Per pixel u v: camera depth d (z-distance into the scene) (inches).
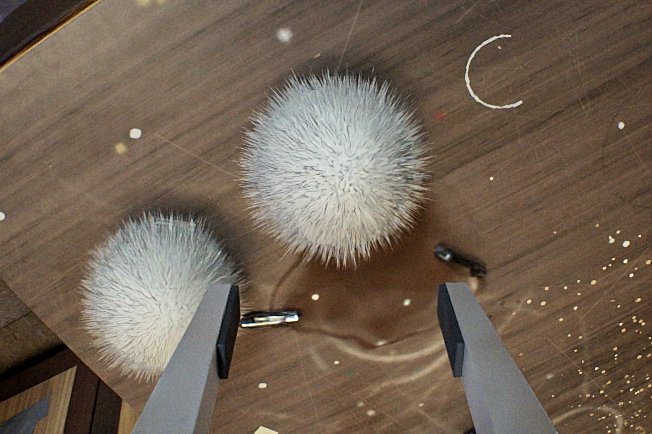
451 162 14.37
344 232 12.04
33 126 13.18
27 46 12.80
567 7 12.86
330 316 16.11
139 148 13.64
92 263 14.12
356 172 11.56
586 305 16.69
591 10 12.92
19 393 48.64
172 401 5.88
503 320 16.67
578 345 17.37
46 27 13.26
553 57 13.37
